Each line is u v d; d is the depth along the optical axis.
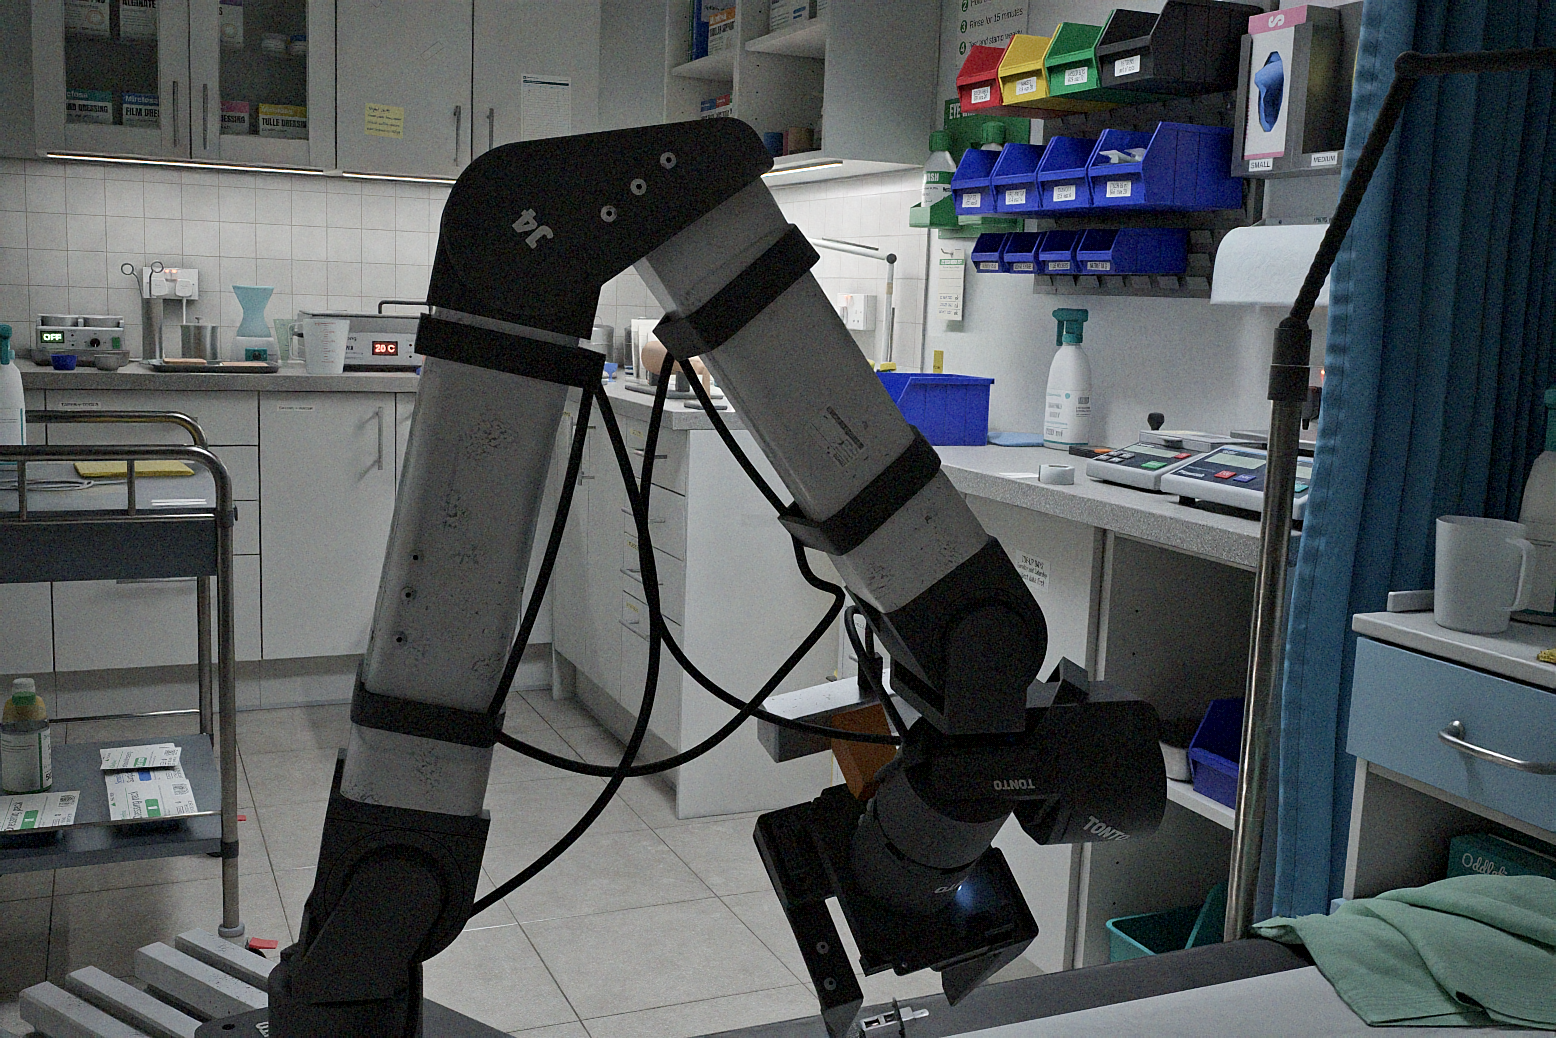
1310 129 2.233
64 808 2.437
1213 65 2.339
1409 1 1.611
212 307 4.323
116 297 4.216
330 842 0.579
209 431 3.833
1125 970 0.915
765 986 2.542
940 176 3.195
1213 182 2.372
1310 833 1.758
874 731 0.755
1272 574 1.258
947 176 3.198
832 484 0.615
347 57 4.086
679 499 3.272
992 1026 0.837
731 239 0.581
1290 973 0.918
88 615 3.782
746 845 3.192
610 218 0.555
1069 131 2.838
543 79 4.311
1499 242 1.676
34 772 2.544
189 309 4.299
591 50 4.356
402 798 0.583
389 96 4.146
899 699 0.769
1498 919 0.962
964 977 0.782
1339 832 1.783
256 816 3.247
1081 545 2.178
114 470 2.645
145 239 4.224
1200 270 2.509
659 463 3.385
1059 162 2.577
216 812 2.396
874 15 3.230
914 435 0.625
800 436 0.609
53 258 4.136
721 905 2.873
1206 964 0.927
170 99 3.923
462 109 4.232
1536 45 1.672
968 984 0.779
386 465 4.030
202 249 4.289
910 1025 0.810
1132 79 2.346
